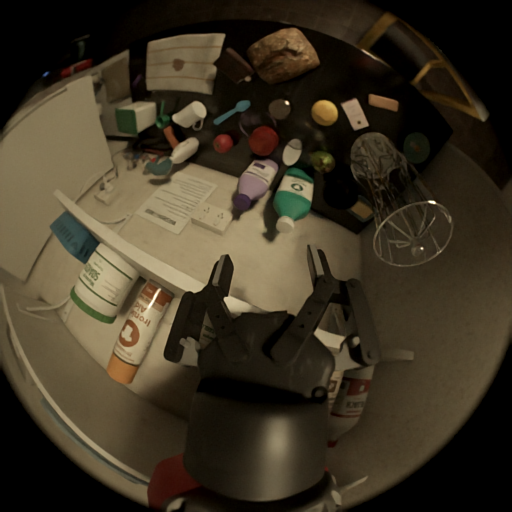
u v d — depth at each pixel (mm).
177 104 397
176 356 83
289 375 64
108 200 435
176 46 184
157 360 282
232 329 86
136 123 379
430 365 121
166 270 175
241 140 480
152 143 580
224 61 216
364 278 496
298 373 64
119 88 327
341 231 609
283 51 161
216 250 455
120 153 617
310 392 54
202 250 446
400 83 122
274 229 534
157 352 292
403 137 240
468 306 89
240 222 520
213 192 565
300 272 474
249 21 114
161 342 307
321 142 390
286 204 401
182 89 339
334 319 414
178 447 116
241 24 125
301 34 118
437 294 184
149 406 201
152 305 237
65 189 324
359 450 105
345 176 403
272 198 610
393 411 128
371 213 494
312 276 123
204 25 123
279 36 128
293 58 172
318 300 88
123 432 83
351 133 324
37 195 193
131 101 415
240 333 89
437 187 224
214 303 110
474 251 99
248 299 405
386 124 244
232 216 484
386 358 178
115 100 397
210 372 73
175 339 92
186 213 494
